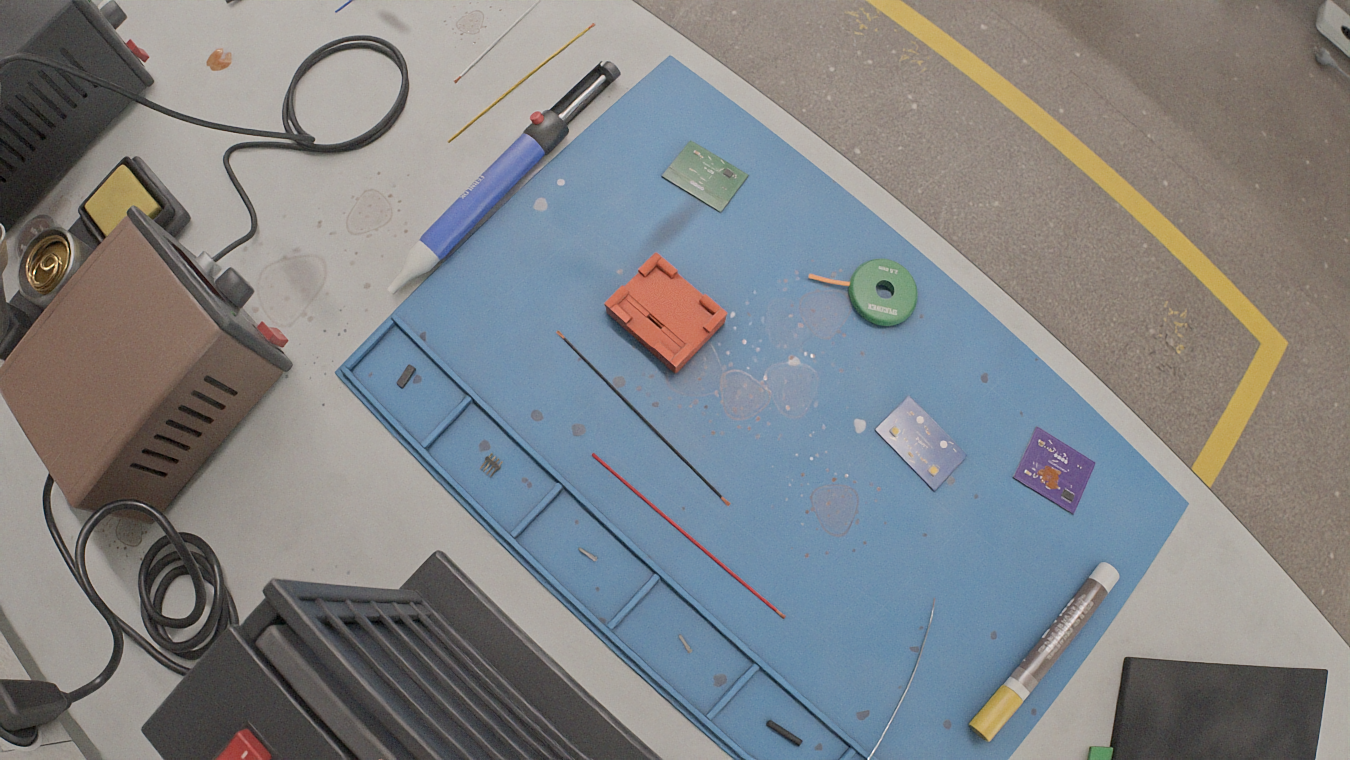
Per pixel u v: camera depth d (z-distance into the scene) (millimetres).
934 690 456
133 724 452
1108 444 489
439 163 539
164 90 561
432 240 506
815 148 540
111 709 454
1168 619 465
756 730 453
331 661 255
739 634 466
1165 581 471
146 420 405
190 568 423
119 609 470
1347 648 454
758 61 1424
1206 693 442
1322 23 1461
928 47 1435
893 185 1366
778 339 506
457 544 481
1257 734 434
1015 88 1415
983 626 464
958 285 514
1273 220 1359
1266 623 462
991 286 517
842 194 529
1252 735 434
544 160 539
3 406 502
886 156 1379
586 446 491
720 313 493
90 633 465
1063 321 1309
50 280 474
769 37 1437
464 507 484
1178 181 1375
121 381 407
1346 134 1415
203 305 416
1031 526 478
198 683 252
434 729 276
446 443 492
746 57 1426
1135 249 1341
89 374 408
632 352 504
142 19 580
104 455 397
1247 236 1350
